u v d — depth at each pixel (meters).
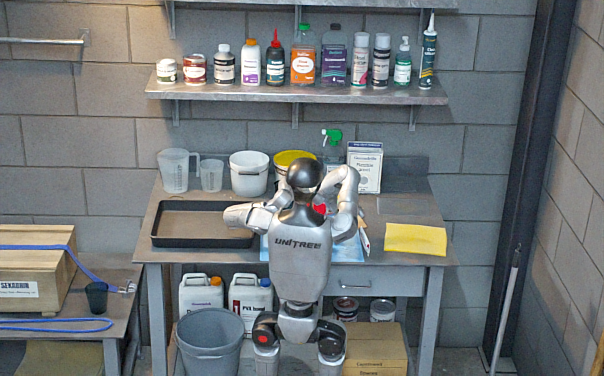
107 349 3.175
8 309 3.170
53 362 3.527
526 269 3.645
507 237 3.526
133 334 3.720
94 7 3.139
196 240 2.874
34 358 3.540
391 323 3.443
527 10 3.209
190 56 3.123
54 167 3.428
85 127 3.354
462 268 3.729
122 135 3.376
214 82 3.151
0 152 3.389
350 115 3.375
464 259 3.708
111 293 3.340
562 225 3.216
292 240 2.623
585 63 3.013
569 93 3.166
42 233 3.346
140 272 3.485
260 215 2.669
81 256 3.581
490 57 3.288
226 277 3.702
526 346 3.638
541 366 3.440
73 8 3.138
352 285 2.912
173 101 3.250
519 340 3.739
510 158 3.491
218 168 3.436
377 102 3.095
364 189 3.301
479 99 3.366
